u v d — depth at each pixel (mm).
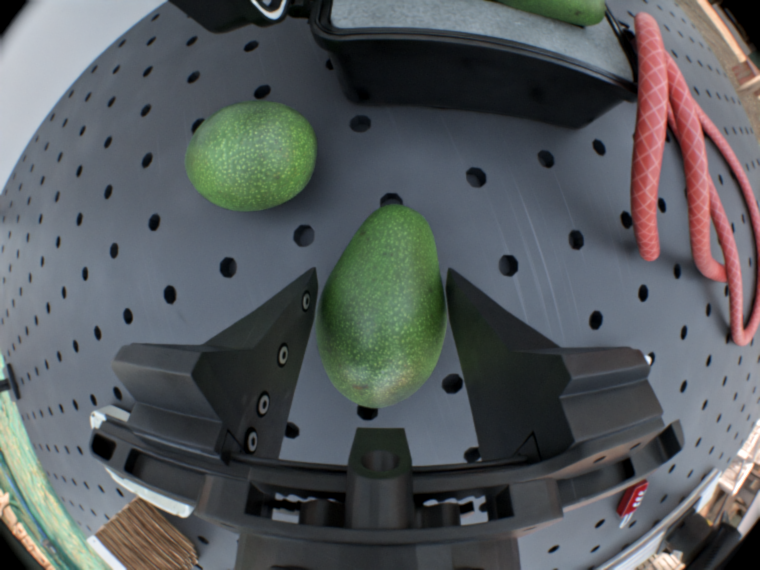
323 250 165
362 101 152
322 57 161
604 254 157
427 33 90
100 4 101
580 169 155
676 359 154
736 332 131
